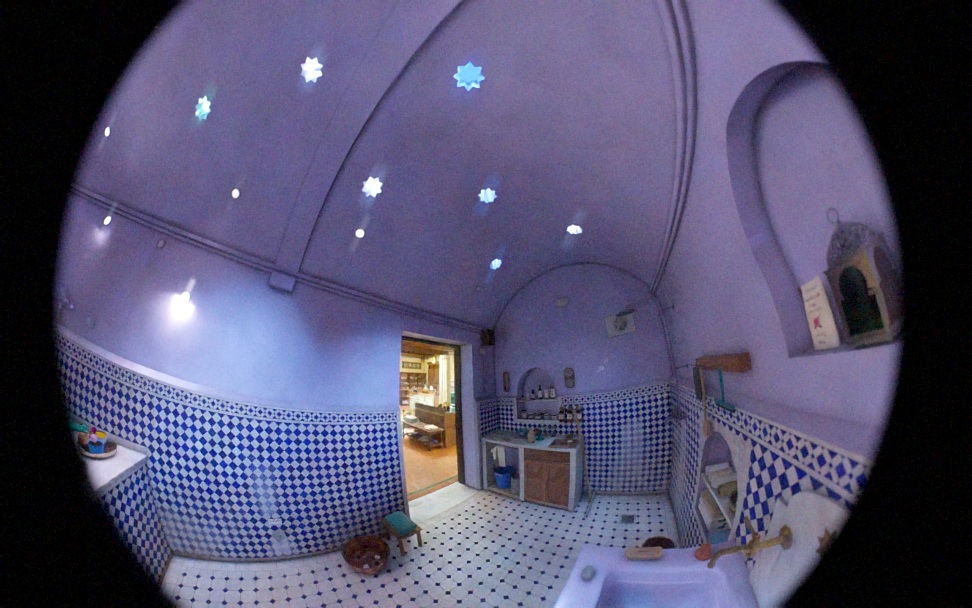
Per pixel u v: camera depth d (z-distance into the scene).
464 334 2.520
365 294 1.558
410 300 1.941
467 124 0.852
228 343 0.590
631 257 1.535
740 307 0.316
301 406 0.898
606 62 0.253
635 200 0.877
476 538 0.934
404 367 9.763
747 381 0.260
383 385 1.500
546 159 1.002
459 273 2.165
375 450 1.182
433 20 0.223
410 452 2.992
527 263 2.428
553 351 2.297
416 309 2.019
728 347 0.409
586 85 0.402
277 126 0.473
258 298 0.830
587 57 0.274
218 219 0.506
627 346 1.702
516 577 0.483
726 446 0.358
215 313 0.536
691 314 0.787
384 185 1.177
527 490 1.514
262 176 0.627
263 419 0.636
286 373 0.897
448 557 0.695
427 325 2.090
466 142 0.986
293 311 1.047
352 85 0.467
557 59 0.340
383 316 1.698
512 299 2.940
